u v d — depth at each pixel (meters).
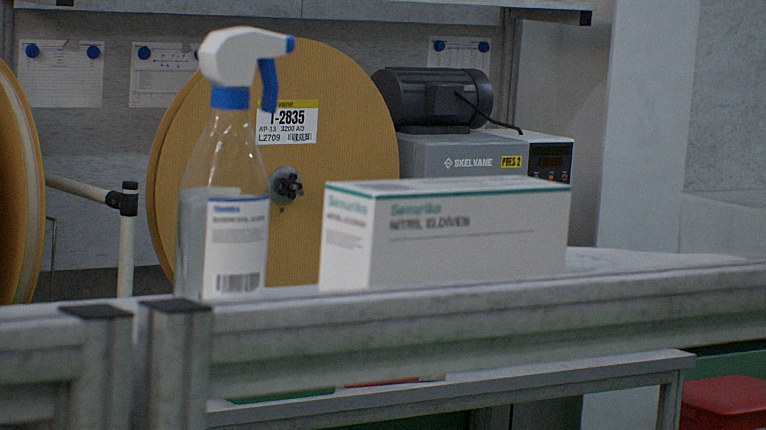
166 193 3.626
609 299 1.586
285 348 1.376
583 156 4.967
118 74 4.188
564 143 4.267
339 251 1.559
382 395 3.859
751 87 5.785
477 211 1.599
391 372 1.495
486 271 1.617
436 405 3.993
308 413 3.748
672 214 4.889
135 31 4.198
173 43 4.264
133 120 4.231
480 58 4.837
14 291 3.440
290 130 3.783
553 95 5.033
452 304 1.470
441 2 4.348
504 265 1.630
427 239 1.567
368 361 1.479
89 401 1.280
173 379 1.319
